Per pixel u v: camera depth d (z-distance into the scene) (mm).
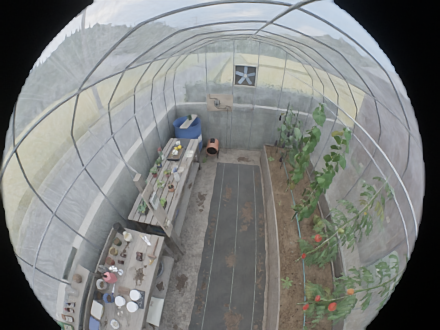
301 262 1577
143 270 1206
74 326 411
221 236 2259
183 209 2375
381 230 1459
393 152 1403
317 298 831
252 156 3538
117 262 1230
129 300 985
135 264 1239
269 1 241
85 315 694
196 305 1564
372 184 2049
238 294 1658
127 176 1878
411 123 700
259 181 3000
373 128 1934
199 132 3013
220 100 2869
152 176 2158
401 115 969
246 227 2344
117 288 1046
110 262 1167
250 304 1549
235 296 1642
